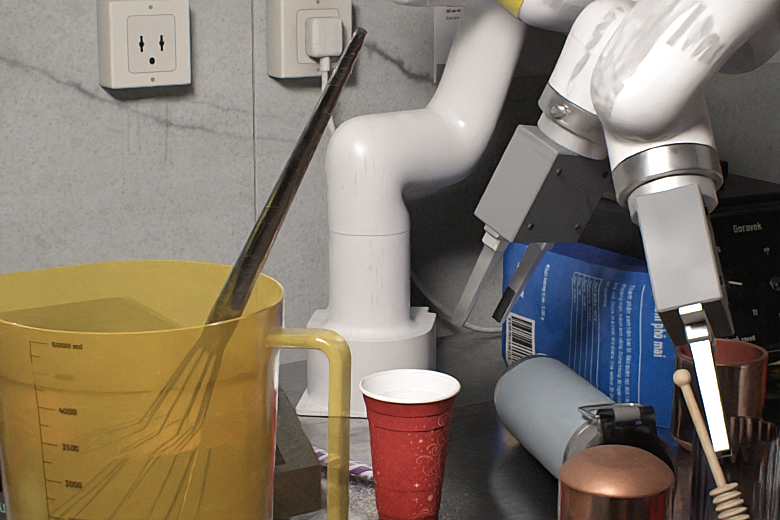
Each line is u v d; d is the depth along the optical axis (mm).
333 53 1541
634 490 1043
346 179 1425
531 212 1206
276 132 1591
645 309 1406
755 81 1960
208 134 1548
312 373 1477
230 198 1576
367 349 1436
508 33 1432
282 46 1536
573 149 1201
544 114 1218
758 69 1959
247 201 1588
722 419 1016
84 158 1480
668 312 1020
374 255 1439
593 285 1438
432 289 1740
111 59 1439
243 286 850
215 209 1569
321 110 796
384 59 1646
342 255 1447
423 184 1472
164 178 1530
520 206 1205
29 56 1430
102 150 1488
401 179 1438
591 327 1451
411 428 1163
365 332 1453
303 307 1650
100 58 1460
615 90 1035
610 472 1052
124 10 1435
